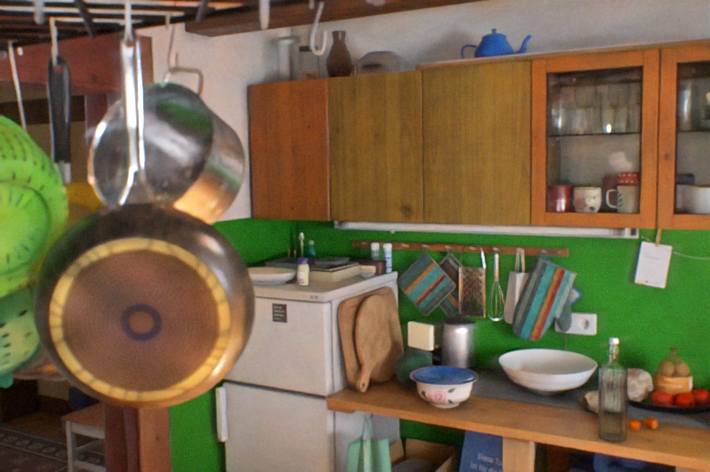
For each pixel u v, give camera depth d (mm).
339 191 2858
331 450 2678
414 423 3173
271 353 2744
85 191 1123
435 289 2998
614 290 2700
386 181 2751
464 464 2853
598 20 2636
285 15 2479
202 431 2868
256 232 3129
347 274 2920
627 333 2692
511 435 2289
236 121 2988
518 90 2470
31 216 955
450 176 2622
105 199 1032
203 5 934
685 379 2441
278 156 2978
